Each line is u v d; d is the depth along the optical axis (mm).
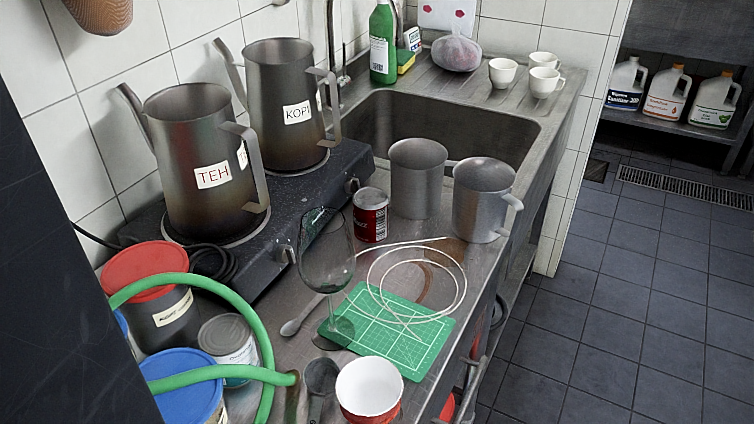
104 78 863
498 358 1858
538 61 1508
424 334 818
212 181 819
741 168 2685
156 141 792
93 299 193
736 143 2622
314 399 705
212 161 804
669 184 2674
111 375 211
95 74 847
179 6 956
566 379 1786
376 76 1552
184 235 879
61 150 831
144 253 771
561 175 1885
